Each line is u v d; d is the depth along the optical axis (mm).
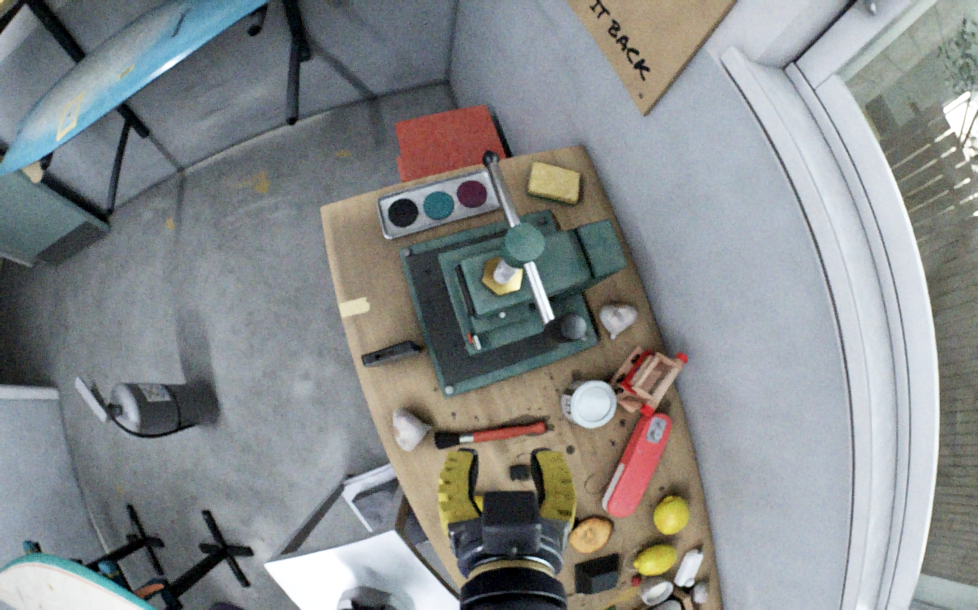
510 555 112
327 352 1349
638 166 623
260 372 1245
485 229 656
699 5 347
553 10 697
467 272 431
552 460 207
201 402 1007
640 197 645
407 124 1121
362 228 635
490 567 109
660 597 466
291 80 1002
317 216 1504
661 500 580
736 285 466
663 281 642
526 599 90
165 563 628
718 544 537
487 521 112
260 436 1151
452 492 170
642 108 544
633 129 603
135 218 1225
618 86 599
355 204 645
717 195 463
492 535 109
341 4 1089
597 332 663
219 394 1151
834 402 296
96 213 1068
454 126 1150
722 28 343
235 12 537
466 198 682
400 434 504
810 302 336
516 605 85
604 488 573
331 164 1587
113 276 1088
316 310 1388
